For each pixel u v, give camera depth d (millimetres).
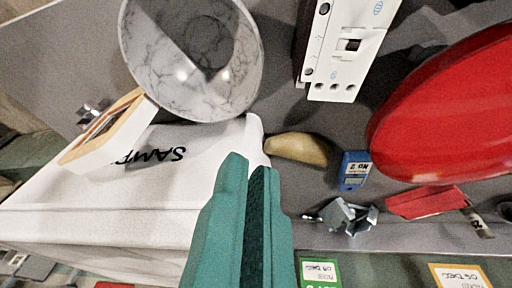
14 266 613
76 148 199
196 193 191
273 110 276
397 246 450
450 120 166
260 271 65
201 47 219
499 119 157
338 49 126
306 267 444
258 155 230
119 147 175
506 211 374
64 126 351
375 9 108
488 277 398
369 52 125
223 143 239
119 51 237
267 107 273
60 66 261
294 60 182
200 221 75
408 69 216
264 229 74
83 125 261
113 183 231
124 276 351
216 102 232
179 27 199
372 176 361
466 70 143
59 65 260
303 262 453
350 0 107
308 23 130
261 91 256
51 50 245
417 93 162
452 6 173
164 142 271
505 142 171
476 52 137
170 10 181
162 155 250
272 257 68
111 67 254
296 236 524
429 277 421
